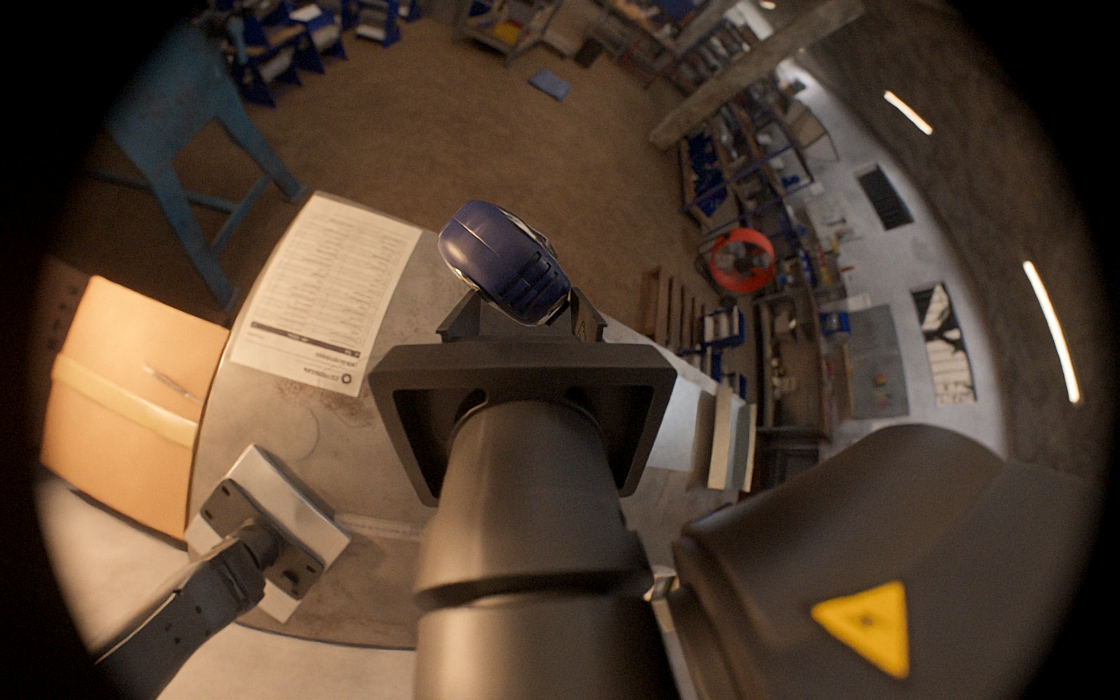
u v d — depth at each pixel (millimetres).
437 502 106
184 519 179
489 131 1362
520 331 458
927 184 1317
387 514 319
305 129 729
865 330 2317
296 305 268
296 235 262
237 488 193
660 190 2377
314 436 277
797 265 3306
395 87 989
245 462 208
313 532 248
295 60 538
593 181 1831
